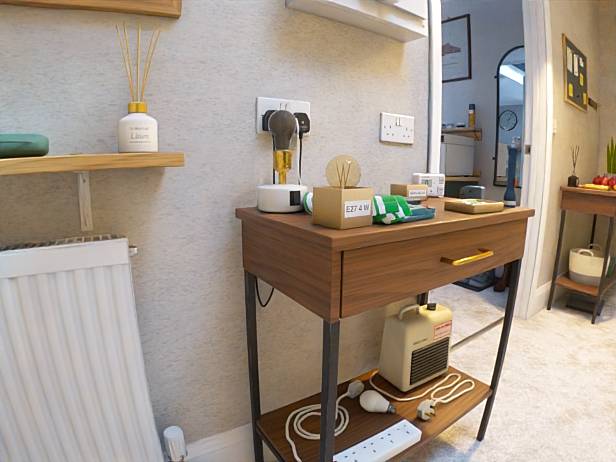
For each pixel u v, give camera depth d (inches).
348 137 37.29
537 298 75.61
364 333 43.65
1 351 19.27
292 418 34.69
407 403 36.81
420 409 33.76
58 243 22.05
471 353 61.87
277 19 30.55
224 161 30.25
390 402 37.13
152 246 27.95
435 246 25.19
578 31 75.97
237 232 32.02
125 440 25.22
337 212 21.22
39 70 20.94
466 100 108.87
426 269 25.02
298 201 27.52
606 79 89.51
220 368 33.17
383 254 22.19
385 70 38.75
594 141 91.41
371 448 28.90
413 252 23.85
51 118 22.11
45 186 22.68
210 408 33.18
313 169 35.49
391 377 39.92
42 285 20.53
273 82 31.50
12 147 17.22
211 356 32.44
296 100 33.14
